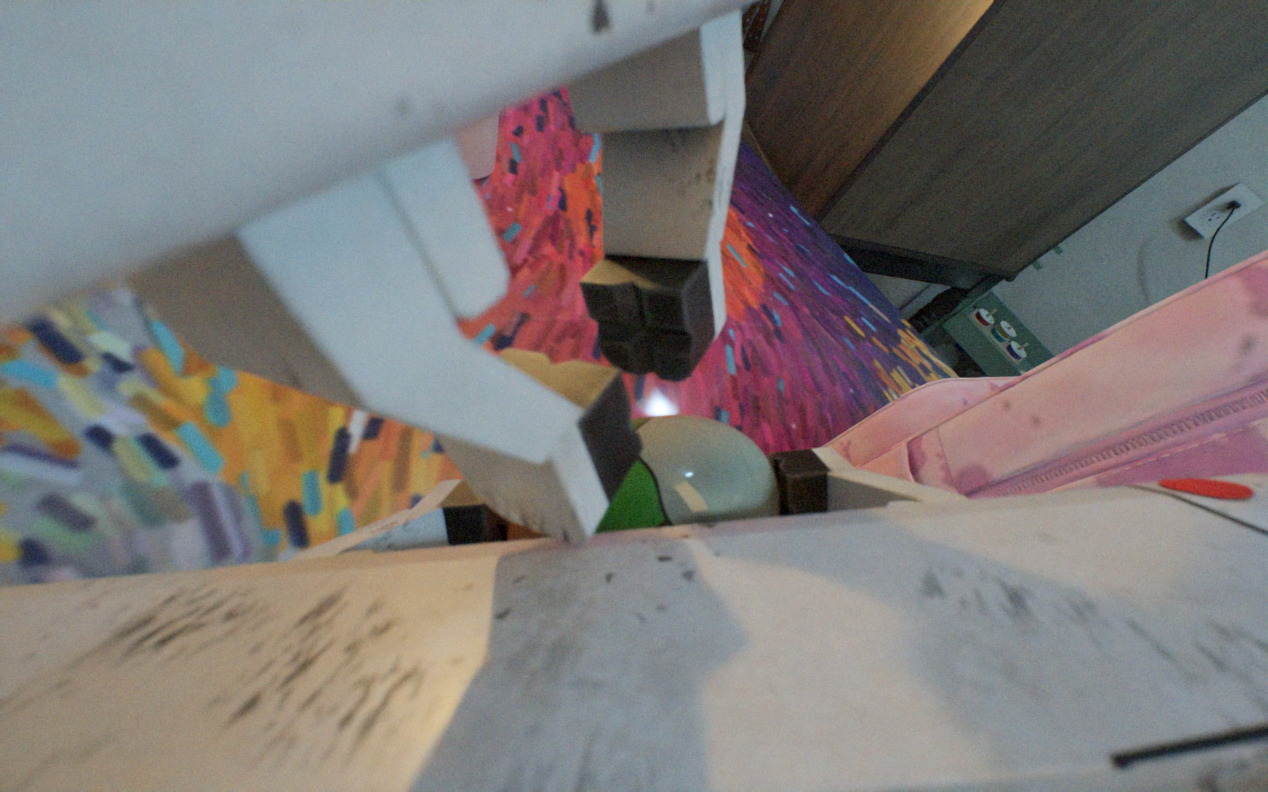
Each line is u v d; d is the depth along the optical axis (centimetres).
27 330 22.6
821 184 84.8
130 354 23.8
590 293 7.5
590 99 6.7
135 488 21.3
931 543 5.7
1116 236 143.6
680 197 7.2
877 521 6.2
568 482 5.0
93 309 24.2
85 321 23.8
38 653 5.1
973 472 20.3
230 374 25.2
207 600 5.7
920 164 81.3
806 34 87.7
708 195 7.0
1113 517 5.9
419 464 26.8
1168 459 15.2
